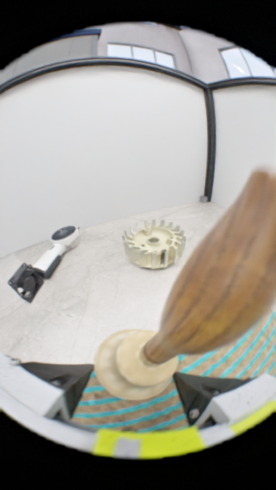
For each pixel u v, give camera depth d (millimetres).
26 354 97
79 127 240
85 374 51
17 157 203
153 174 406
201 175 485
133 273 241
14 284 149
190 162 432
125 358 60
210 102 268
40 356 103
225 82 144
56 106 173
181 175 449
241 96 156
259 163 266
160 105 270
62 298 196
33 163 238
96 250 307
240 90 137
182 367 100
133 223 408
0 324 122
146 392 58
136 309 180
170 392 74
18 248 329
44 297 194
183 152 398
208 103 281
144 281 224
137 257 241
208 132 369
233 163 365
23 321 145
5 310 152
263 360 66
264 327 106
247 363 75
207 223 380
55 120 199
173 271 237
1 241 284
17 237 312
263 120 157
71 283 225
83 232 387
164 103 268
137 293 204
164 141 352
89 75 139
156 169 400
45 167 261
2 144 153
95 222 416
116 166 347
